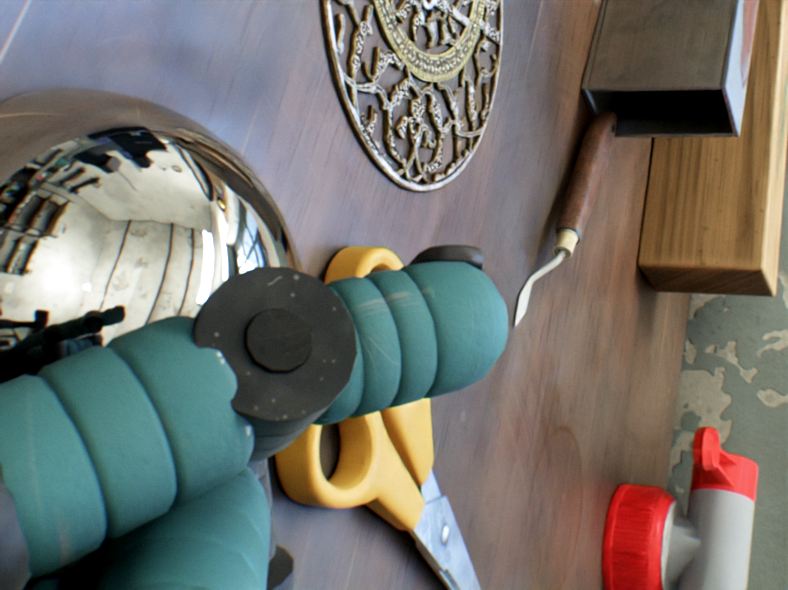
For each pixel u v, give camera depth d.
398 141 0.386
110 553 0.118
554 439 0.526
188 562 0.111
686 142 0.679
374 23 0.371
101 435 0.108
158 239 0.212
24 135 0.216
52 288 0.201
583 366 0.565
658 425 0.697
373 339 0.126
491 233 0.459
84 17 0.250
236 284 0.121
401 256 0.388
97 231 0.207
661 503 0.602
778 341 0.745
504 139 0.473
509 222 0.477
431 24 0.406
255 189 0.241
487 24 0.452
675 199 0.664
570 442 0.547
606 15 0.589
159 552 0.112
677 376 0.742
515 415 0.482
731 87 0.550
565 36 0.544
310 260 0.335
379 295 0.130
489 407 0.456
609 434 0.604
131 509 0.110
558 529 0.530
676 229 0.656
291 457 0.312
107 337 0.203
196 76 0.286
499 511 0.465
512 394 0.479
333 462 0.346
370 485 0.341
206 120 0.290
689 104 0.587
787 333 0.746
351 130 0.357
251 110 0.308
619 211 0.624
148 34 0.270
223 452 0.115
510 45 0.479
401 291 0.130
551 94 0.525
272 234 0.237
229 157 0.241
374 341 0.126
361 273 0.336
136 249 0.209
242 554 0.118
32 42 0.237
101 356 0.114
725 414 0.730
